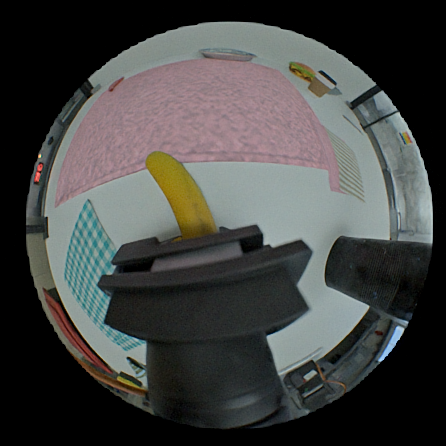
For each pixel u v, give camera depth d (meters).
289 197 0.135
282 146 0.130
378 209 0.210
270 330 0.059
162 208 0.113
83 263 0.085
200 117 0.113
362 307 0.215
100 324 0.081
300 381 0.085
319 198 0.144
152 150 0.105
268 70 0.135
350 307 0.182
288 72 0.155
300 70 0.122
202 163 0.119
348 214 0.160
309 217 0.140
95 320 0.078
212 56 0.097
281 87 0.137
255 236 0.051
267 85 0.130
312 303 0.146
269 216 0.131
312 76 0.122
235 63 0.120
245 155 0.122
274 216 0.132
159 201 0.112
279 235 0.133
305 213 0.139
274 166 0.132
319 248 0.144
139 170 0.105
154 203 0.111
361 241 0.104
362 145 0.206
